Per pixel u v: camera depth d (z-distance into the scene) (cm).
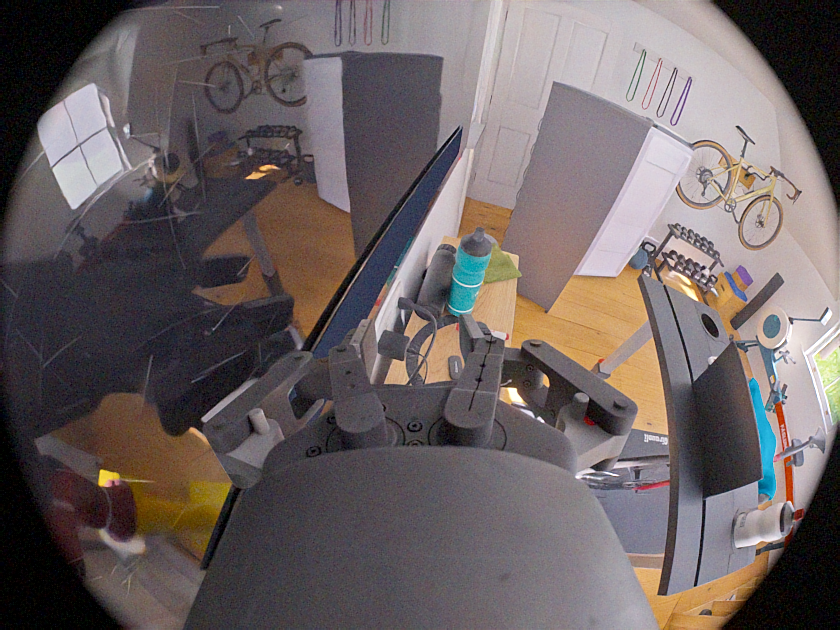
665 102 132.4
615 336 174.1
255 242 8.7
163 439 5.8
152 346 5.3
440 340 66.8
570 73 141.9
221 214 6.7
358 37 8.6
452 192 114.2
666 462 61.8
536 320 176.1
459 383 8.1
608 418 6.7
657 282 57.8
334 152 11.4
